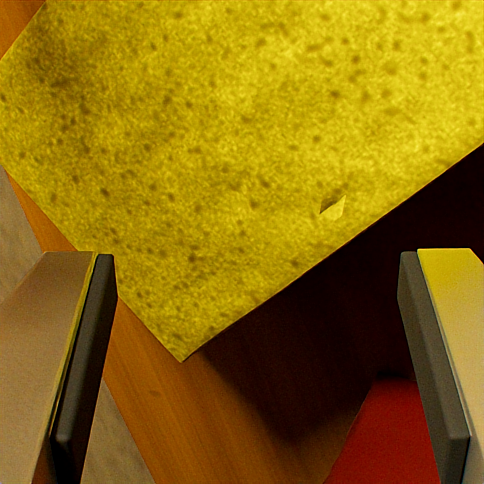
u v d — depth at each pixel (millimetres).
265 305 212
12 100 175
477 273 101
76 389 85
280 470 234
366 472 176
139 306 186
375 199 153
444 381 85
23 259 292
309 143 153
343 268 198
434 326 93
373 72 142
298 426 225
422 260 104
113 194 175
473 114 139
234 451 238
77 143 173
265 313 213
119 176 172
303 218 160
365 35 140
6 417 80
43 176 181
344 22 140
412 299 98
